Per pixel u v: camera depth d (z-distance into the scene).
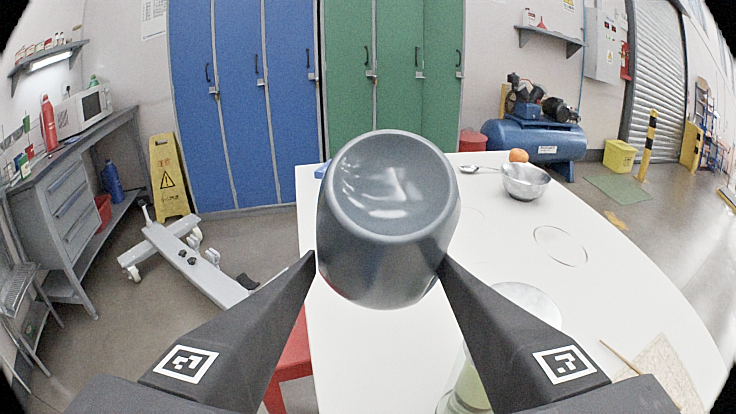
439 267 0.173
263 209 2.077
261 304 0.099
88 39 1.321
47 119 1.013
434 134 2.051
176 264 1.321
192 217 1.784
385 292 0.168
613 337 0.335
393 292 0.168
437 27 1.691
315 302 0.443
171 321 1.251
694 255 1.441
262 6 1.432
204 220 2.014
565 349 0.063
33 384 0.539
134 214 2.117
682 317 0.313
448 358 0.355
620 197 2.298
